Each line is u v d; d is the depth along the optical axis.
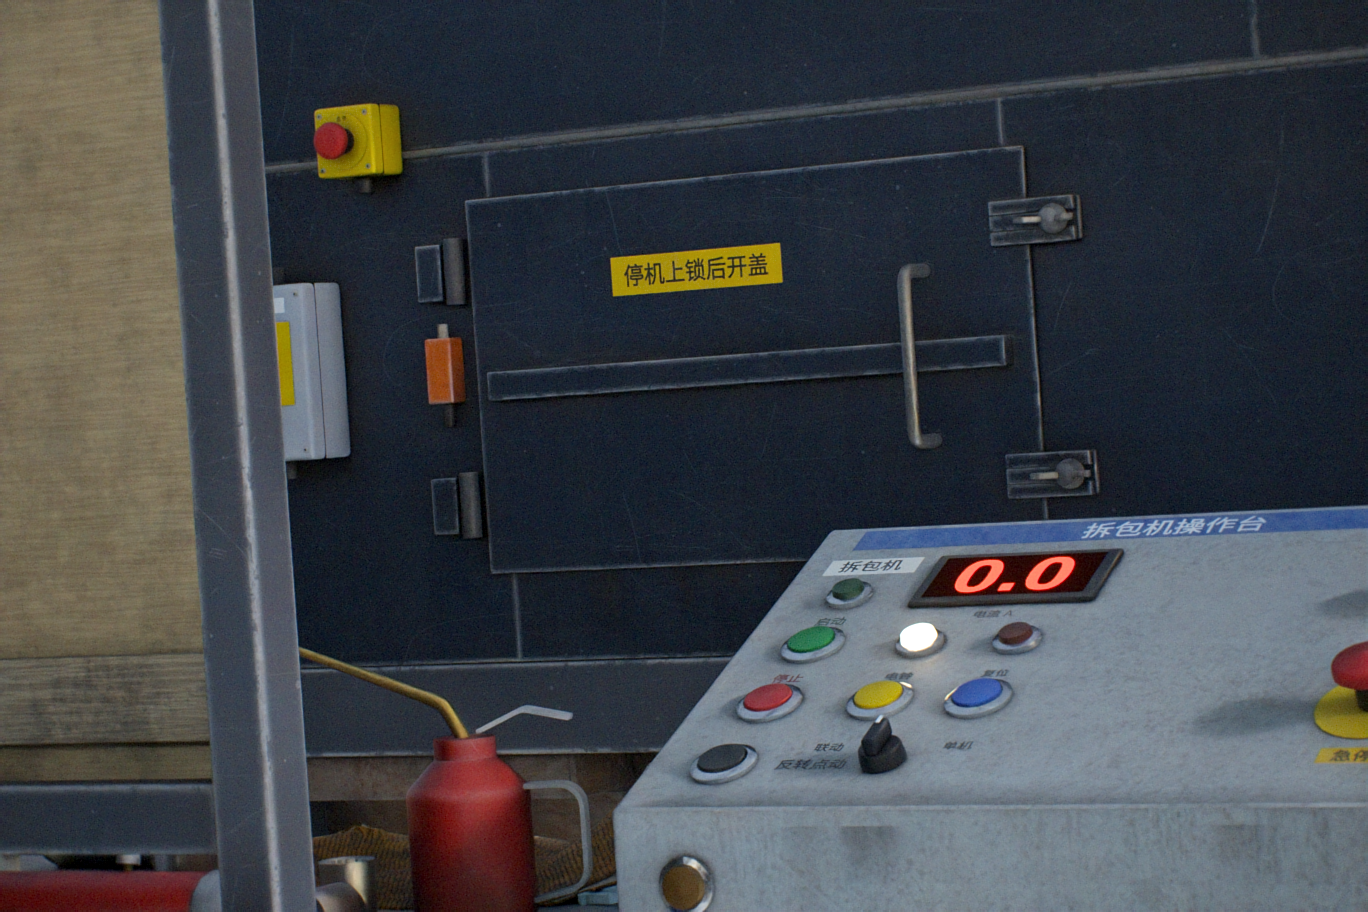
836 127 3.860
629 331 3.979
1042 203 3.735
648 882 2.248
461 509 4.072
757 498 3.915
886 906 2.173
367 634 4.165
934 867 2.157
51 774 2.239
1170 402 3.699
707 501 3.943
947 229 3.797
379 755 4.167
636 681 4.003
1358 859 2.035
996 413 3.780
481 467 4.084
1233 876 2.070
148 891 2.331
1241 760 2.112
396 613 4.146
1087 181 3.730
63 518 2.226
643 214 3.965
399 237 4.122
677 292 3.949
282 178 4.193
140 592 2.201
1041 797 2.135
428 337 4.110
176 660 2.173
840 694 2.314
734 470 3.926
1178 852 2.085
